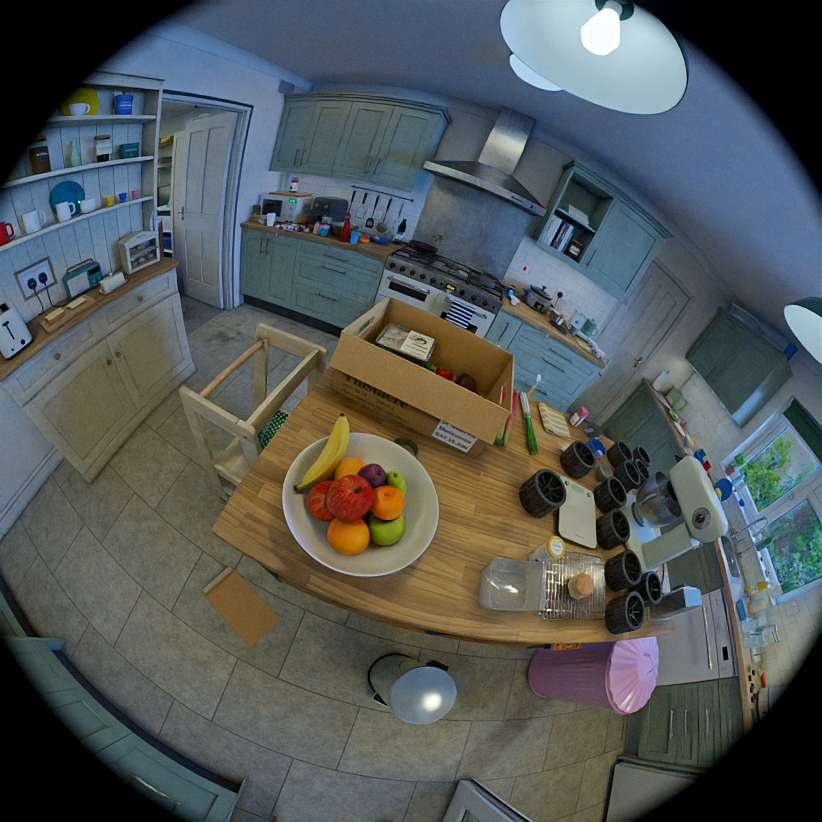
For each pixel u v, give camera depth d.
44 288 0.412
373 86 1.126
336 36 0.454
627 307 1.942
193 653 0.627
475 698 0.845
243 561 1.051
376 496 0.449
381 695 0.651
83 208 0.393
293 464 0.468
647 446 2.008
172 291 1.151
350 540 0.412
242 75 0.621
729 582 0.647
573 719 0.723
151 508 0.979
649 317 1.896
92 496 0.797
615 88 0.146
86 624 0.390
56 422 0.560
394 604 0.433
